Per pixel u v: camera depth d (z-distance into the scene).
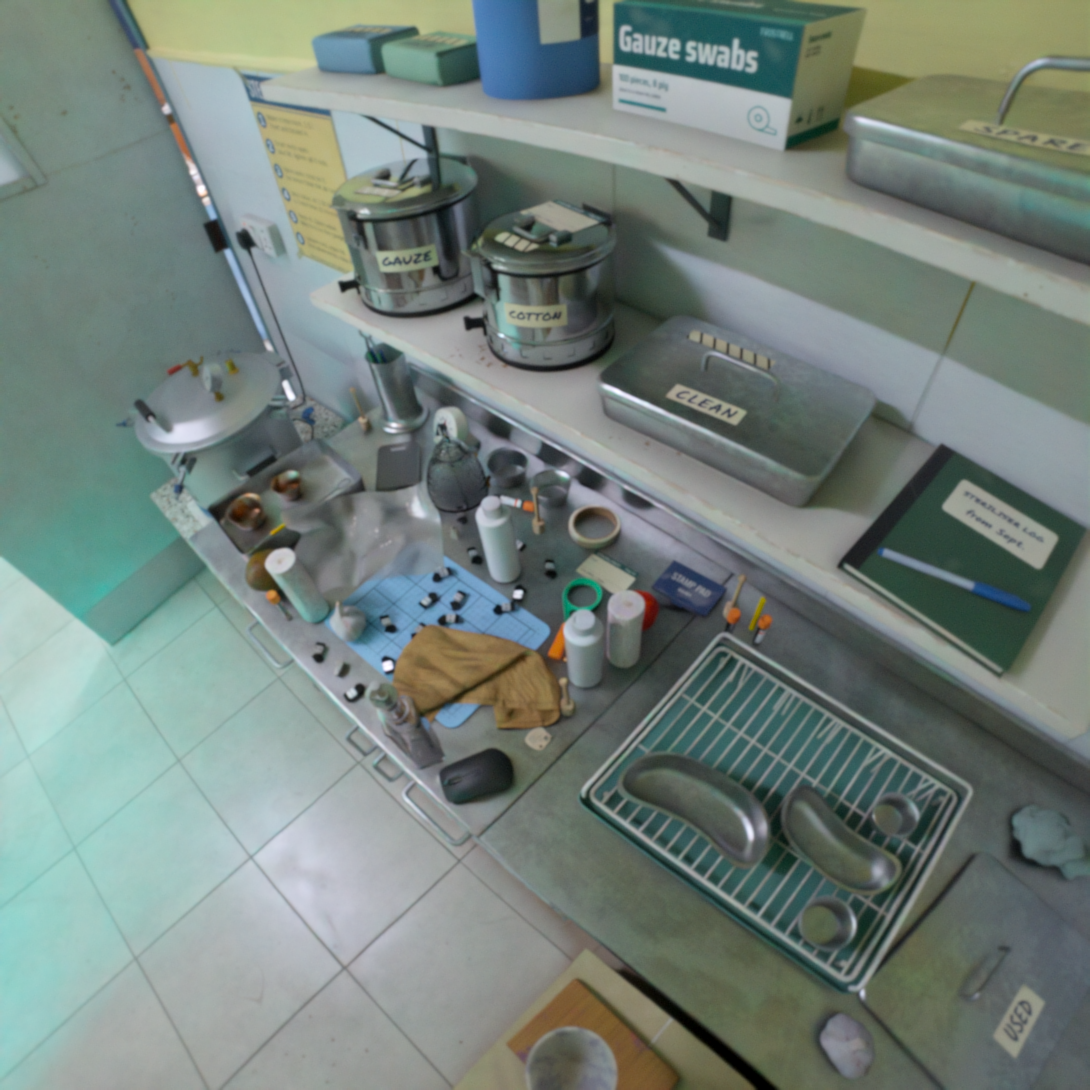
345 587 1.065
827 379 0.631
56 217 1.264
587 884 0.761
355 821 1.627
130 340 1.561
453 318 0.824
